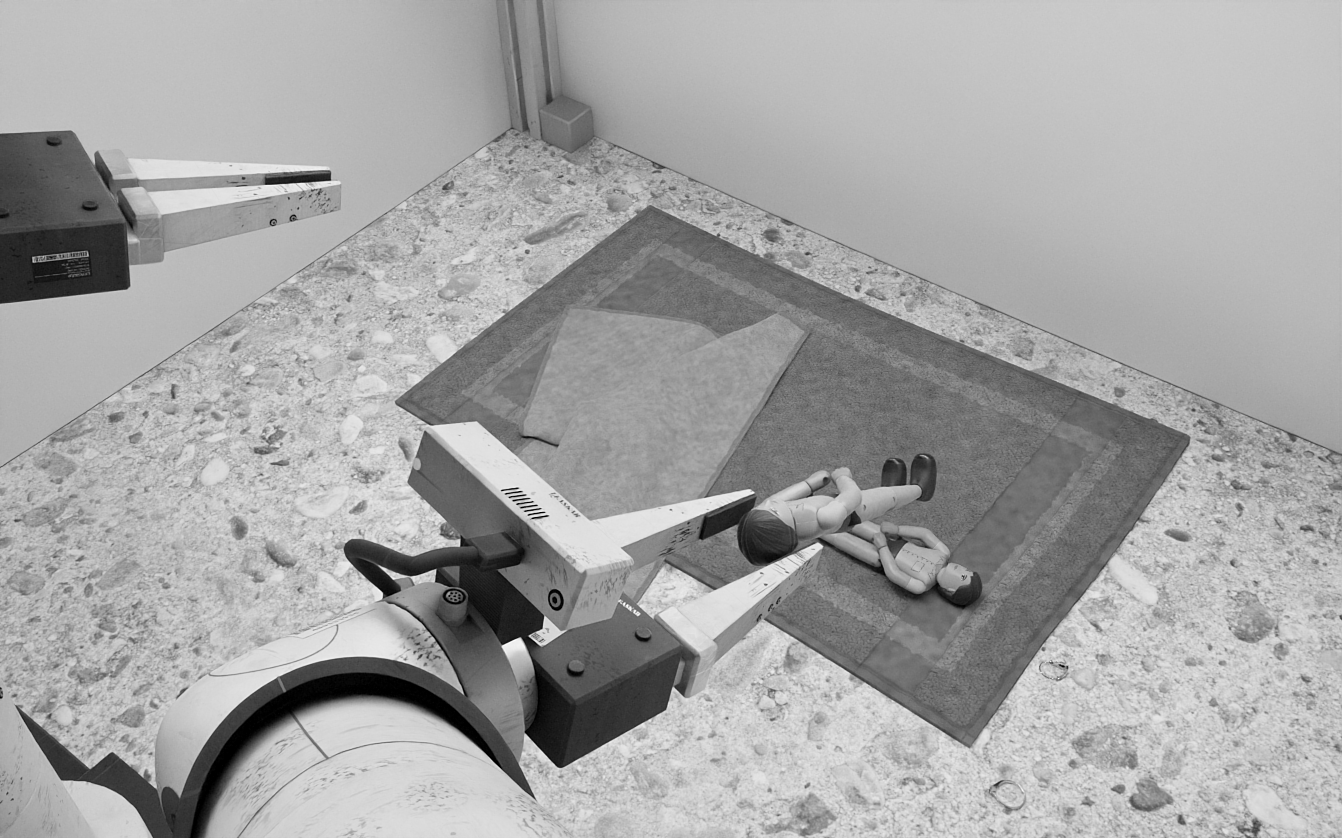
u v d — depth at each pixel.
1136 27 0.971
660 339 1.180
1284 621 0.966
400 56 1.255
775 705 0.929
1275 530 1.021
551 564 0.448
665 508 0.602
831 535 1.008
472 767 0.289
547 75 1.375
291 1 1.134
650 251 1.267
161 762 0.443
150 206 0.615
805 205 1.271
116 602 1.011
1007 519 1.030
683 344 1.158
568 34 1.344
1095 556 1.004
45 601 1.015
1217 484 1.053
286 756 0.319
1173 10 0.948
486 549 0.446
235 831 0.298
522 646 0.495
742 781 0.891
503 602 0.474
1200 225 1.028
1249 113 0.957
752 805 0.879
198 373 1.178
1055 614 0.969
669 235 1.283
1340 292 0.993
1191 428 1.094
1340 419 1.053
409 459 1.100
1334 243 0.974
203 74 1.097
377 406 1.143
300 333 1.210
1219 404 1.207
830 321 1.191
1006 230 1.142
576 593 0.442
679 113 1.308
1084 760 0.895
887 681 0.935
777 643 0.964
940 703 0.922
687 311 1.207
